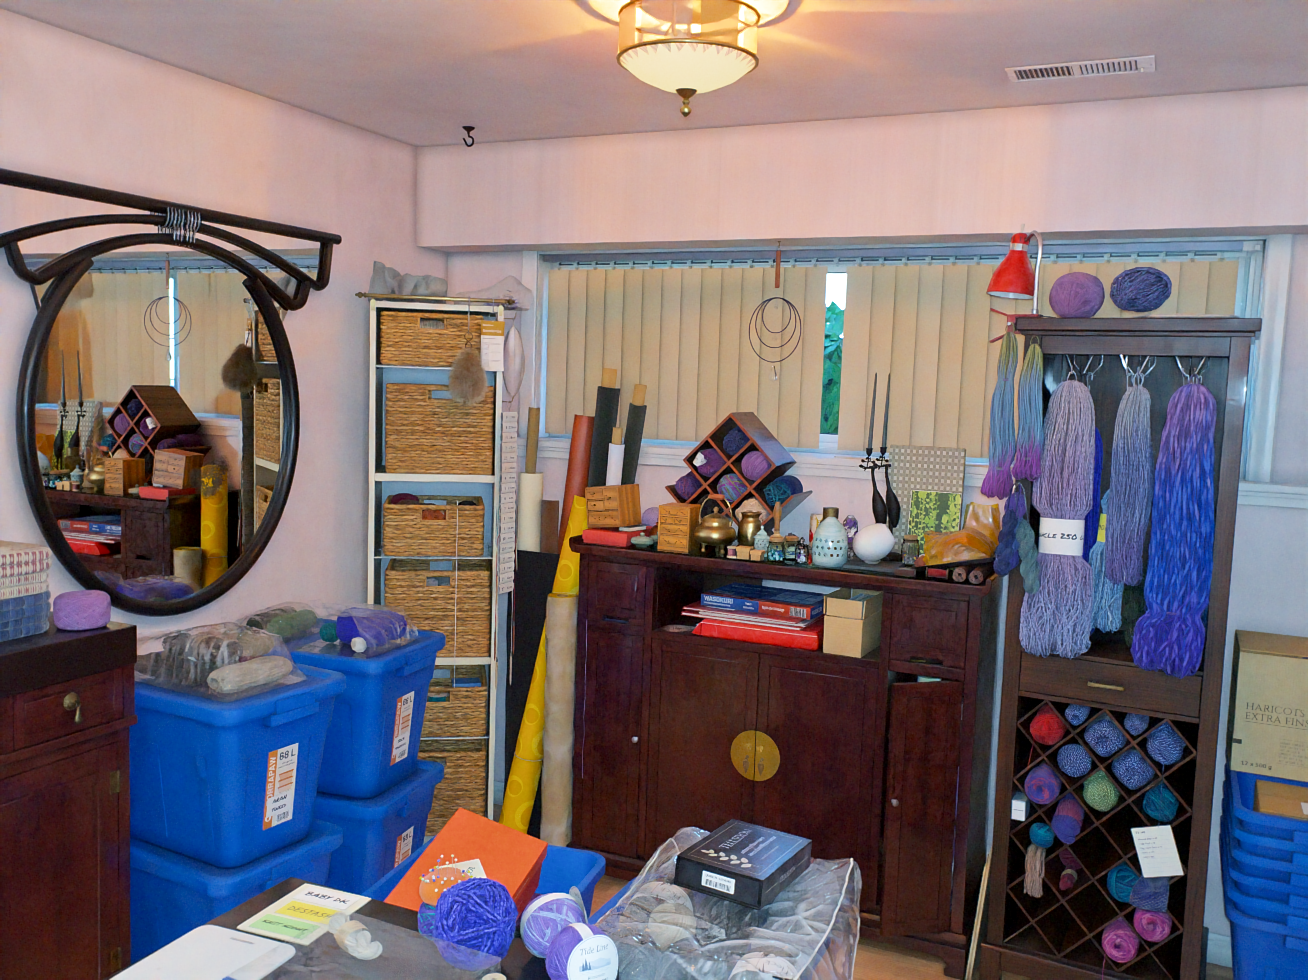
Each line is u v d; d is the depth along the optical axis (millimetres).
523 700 3870
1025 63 2794
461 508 3697
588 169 3802
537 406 4200
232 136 3301
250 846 2738
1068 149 3174
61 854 2450
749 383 3878
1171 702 2810
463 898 1536
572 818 3610
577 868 2384
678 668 3416
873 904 3212
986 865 3060
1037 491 2904
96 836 2528
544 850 2239
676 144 3663
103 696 2506
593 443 3884
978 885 3362
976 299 3545
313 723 2840
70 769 2453
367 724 3122
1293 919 2620
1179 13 2403
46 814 2410
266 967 1517
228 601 3412
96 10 2632
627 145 3735
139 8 2604
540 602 3810
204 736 2648
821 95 3158
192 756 2691
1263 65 2761
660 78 2406
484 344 3631
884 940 3193
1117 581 2856
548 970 1500
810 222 3497
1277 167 2968
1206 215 3044
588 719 3559
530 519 3820
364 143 3824
